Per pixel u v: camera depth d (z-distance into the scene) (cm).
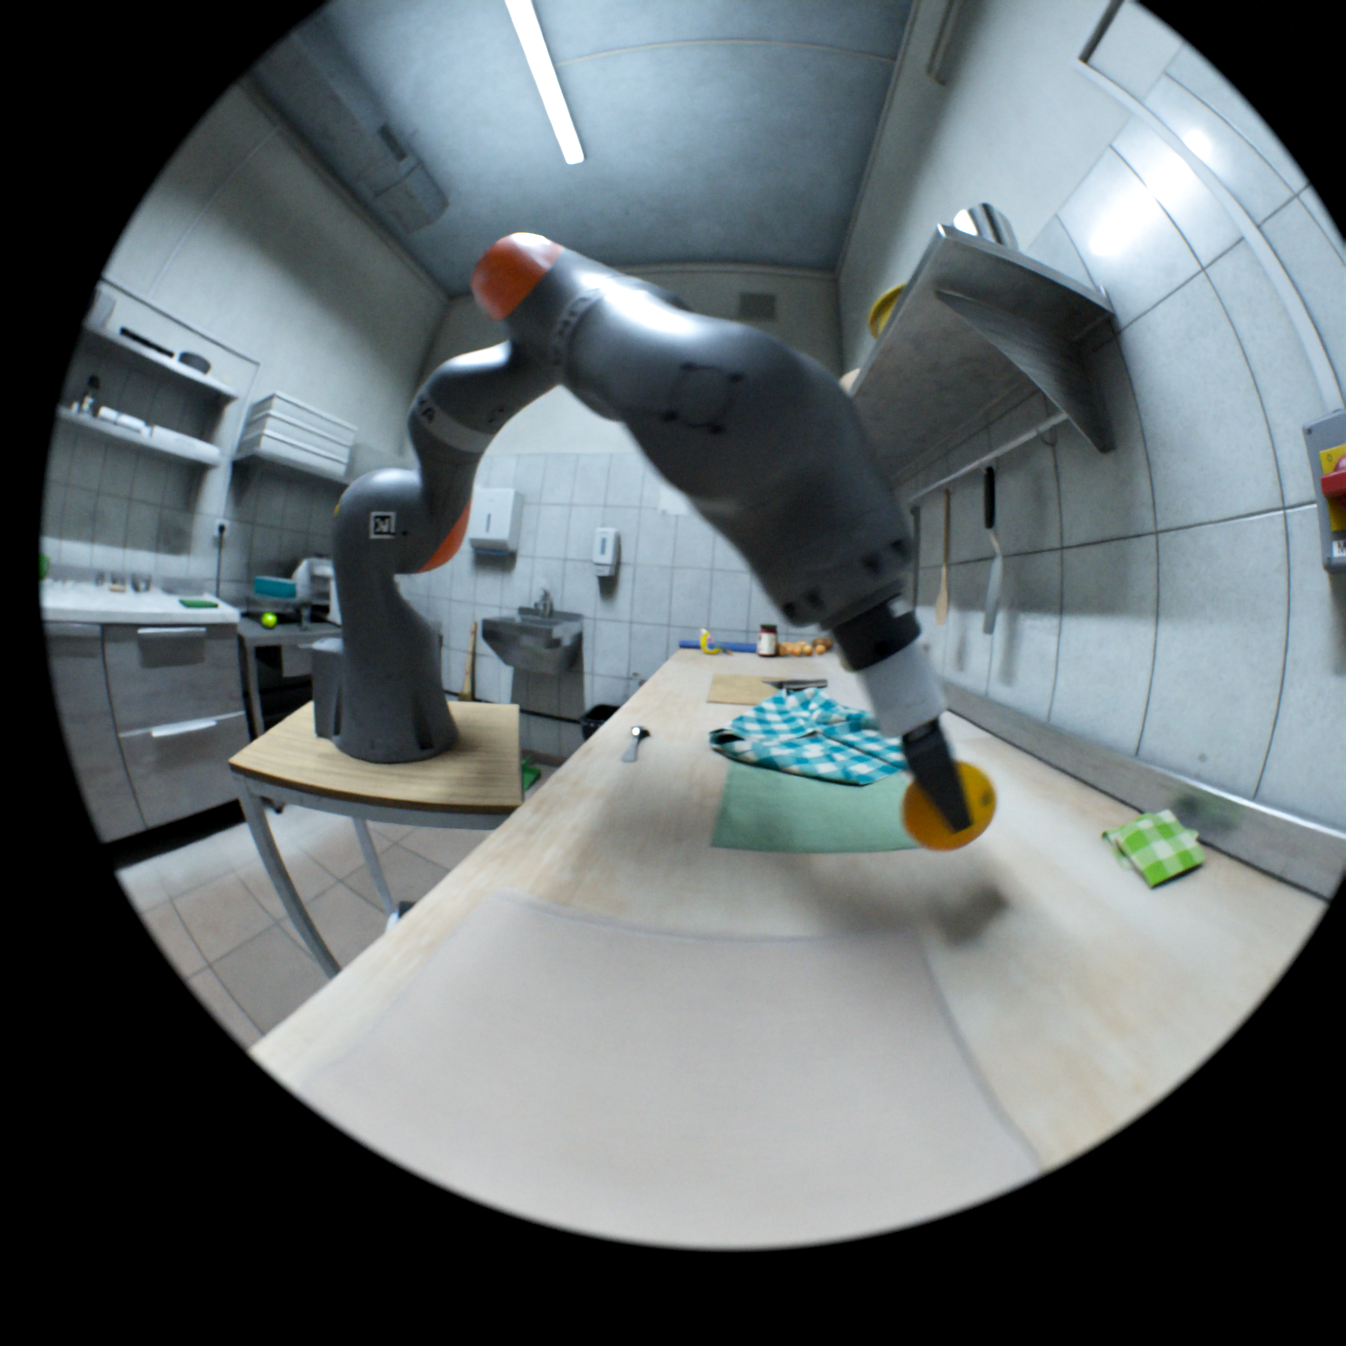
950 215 69.8
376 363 165.8
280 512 113.9
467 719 60.9
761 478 18.3
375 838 82.4
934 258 35.4
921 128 66.1
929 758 15.5
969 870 24.3
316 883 45.1
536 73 60.1
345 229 94.8
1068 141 21.8
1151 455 30.2
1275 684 9.8
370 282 134.8
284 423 88.9
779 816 37.6
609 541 190.3
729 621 195.8
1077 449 45.4
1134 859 15.2
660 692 88.2
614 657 195.1
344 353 136.5
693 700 84.1
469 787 38.9
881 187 112.9
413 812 31.3
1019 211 43.7
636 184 145.4
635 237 188.3
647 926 19.0
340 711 37.2
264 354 79.6
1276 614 11.1
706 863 28.7
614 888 23.6
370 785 30.2
